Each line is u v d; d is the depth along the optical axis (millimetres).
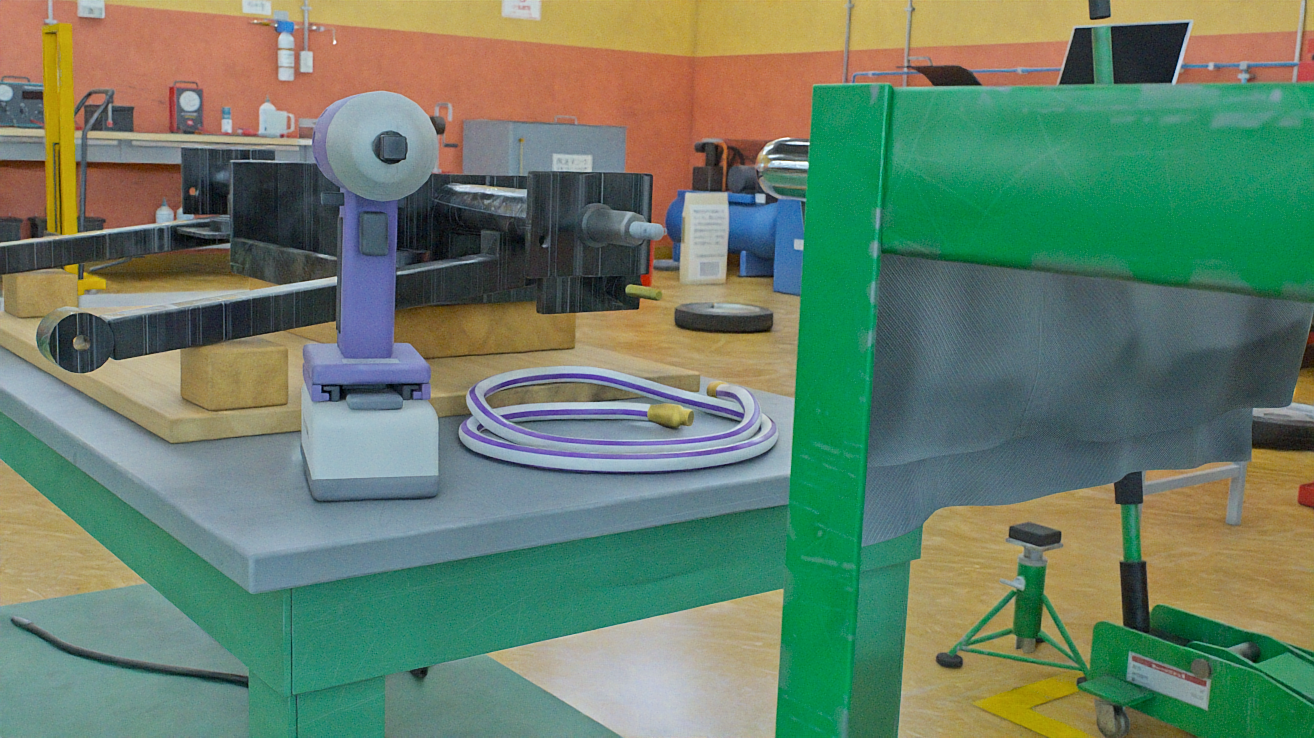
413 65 8816
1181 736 2047
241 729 1397
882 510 581
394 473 824
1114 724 2008
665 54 9998
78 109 6164
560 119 9543
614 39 9714
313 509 799
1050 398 598
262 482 856
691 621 2461
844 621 410
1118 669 2060
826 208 405
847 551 407
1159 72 3269
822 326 409
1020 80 7874
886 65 8671
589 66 9620
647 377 1194
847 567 408
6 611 1707
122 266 7913
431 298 1086
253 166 1433
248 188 1433
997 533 3118
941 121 371
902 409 529
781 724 436
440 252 1220
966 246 367
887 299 515
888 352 519
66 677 1511
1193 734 1968
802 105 9290
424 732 1407
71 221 5924
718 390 1157
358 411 821
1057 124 342
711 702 2104
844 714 413
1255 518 3342
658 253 10233
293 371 1153
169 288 7226
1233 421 750
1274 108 298
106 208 7812
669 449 959
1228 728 1924
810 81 9215
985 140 360
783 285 8164
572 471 916
